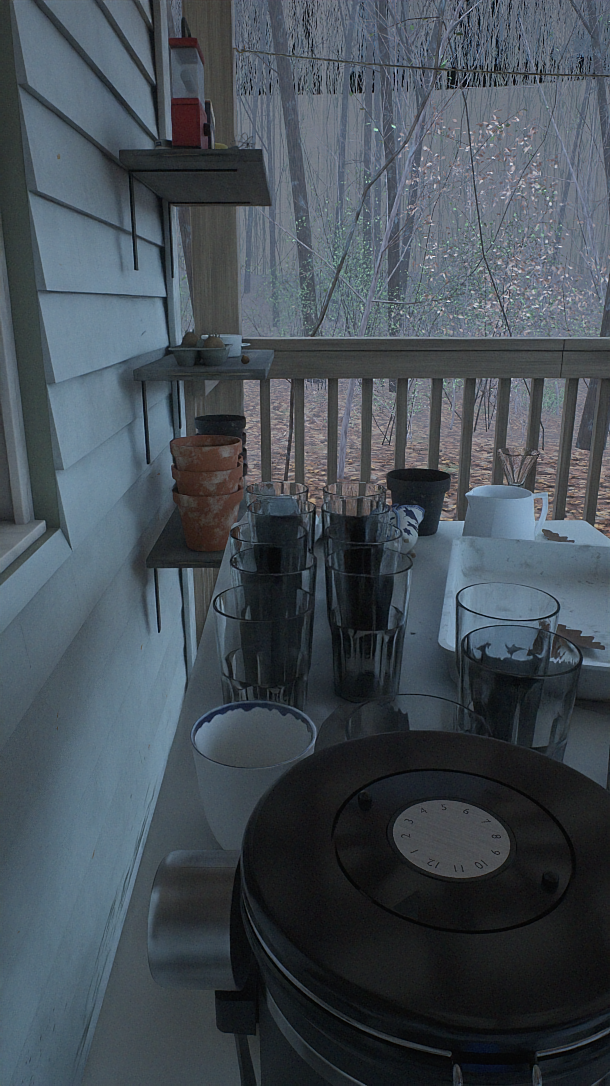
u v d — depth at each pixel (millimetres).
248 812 449
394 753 276
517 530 1055
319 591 957
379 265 6609
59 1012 959
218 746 502
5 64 852
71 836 1041
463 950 191
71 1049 1013
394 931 197
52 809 954
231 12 2073
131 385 1446
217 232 2244
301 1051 204
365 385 2496
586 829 235
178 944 229
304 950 191
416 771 266
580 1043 174
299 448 2558
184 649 2133
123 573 1379
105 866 1207
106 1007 390
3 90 860
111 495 1264
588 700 692
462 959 188
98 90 1210
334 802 248
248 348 2411
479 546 1023
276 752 513
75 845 1052
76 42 1058
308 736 484
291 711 501
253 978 251
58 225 1002
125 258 1398
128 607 1389
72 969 1020
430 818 239
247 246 39697
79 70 1100
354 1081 191
